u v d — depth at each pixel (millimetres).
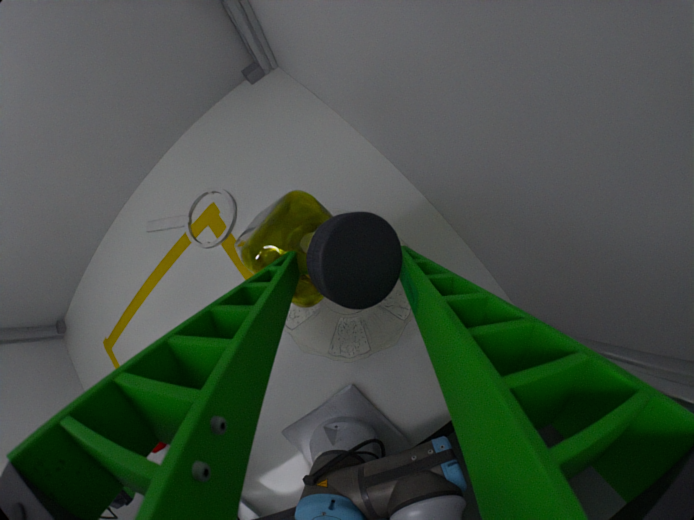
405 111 293
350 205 464
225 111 516
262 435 431
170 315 474
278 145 490
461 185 318
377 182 464
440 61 178
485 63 142
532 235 249
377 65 254
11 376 201
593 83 80
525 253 285
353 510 202
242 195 485
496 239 332
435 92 220
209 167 501
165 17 242
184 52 342
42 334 404
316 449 343
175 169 512
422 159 357
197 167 505
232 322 61
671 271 83
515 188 225
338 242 83
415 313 79
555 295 272
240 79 512
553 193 179
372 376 429
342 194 467
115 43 207
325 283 82
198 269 478
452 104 214
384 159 468
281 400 436
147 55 284
